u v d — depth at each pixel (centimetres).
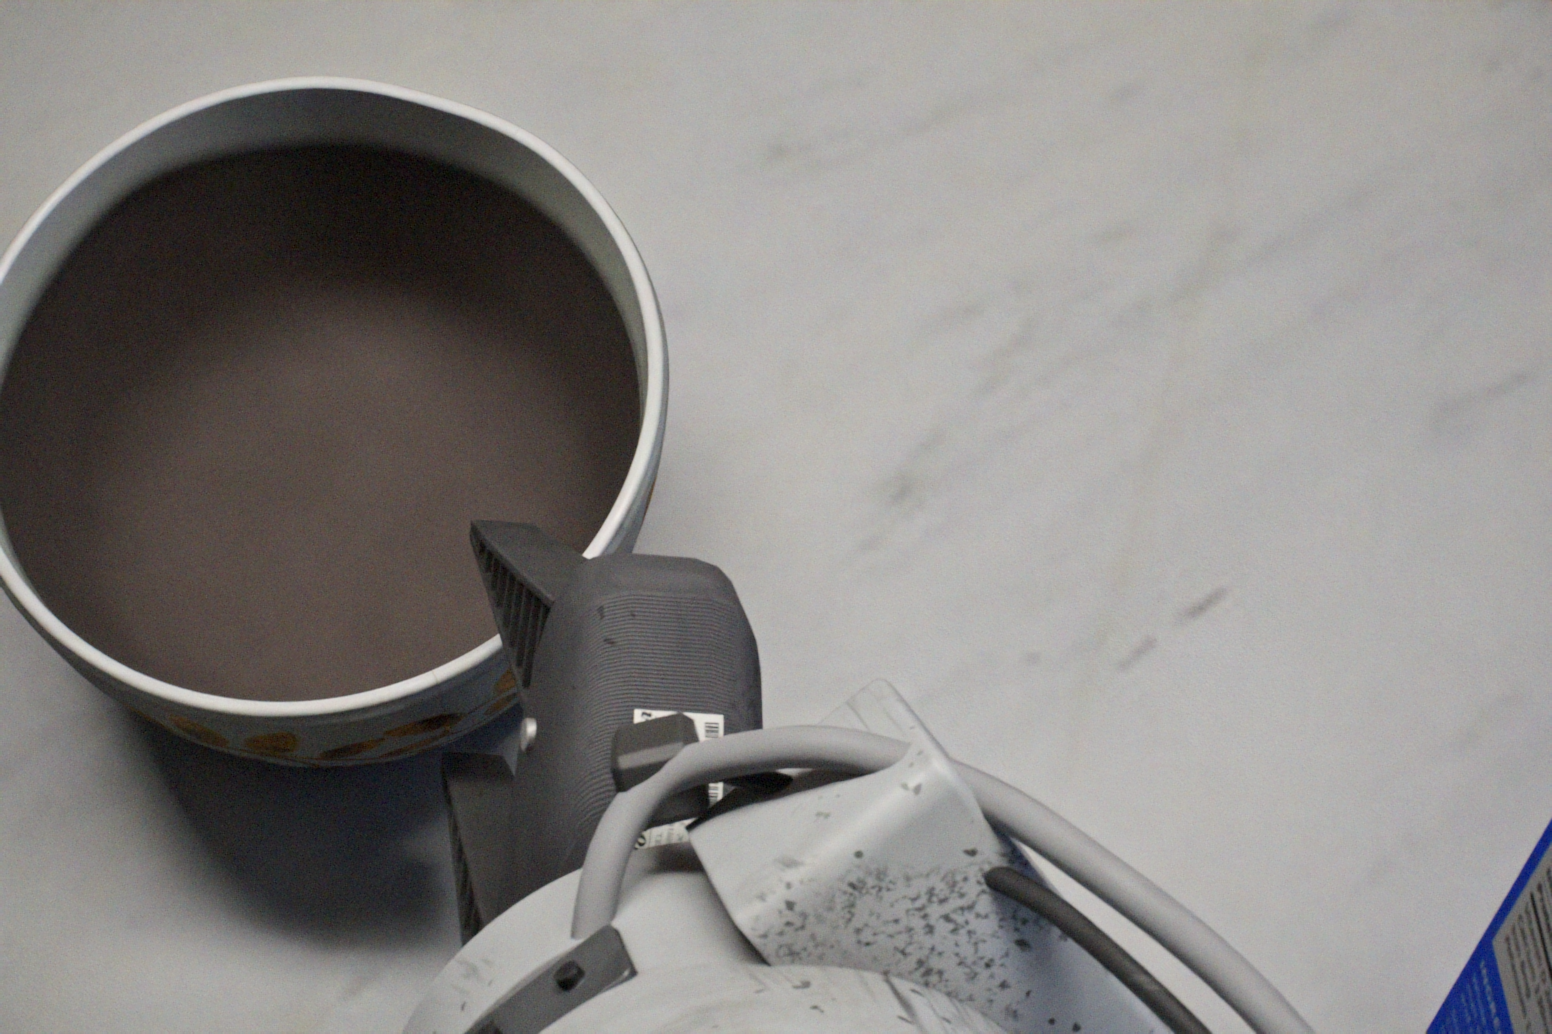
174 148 72.0
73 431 73.7
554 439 75.6
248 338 76.7
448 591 74.6
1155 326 78.2
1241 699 74.2
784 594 75.5
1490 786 73.2
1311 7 81.9
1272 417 77.1
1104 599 75.2
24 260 70.4
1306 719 73.9
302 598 74.6
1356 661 74.5
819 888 43.1
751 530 76.1
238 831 73.3
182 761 74.0
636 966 43.8
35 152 80.8
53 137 81.0
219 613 74.4
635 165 80.3
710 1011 42.2
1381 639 74.7
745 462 76.9
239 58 81.8
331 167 73.9
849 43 81.6
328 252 75.9
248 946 72.1
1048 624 75.0
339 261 76.2
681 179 80.1
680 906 45.2
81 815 73.5
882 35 81.7
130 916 72.5
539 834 52.7
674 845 47.1
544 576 59.9
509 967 45.5
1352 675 74.3
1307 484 76.4
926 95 81.0
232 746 68.0
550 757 52.6
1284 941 71.8
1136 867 72.5
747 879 43.6
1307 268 78.7
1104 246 79.1
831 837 43.2
